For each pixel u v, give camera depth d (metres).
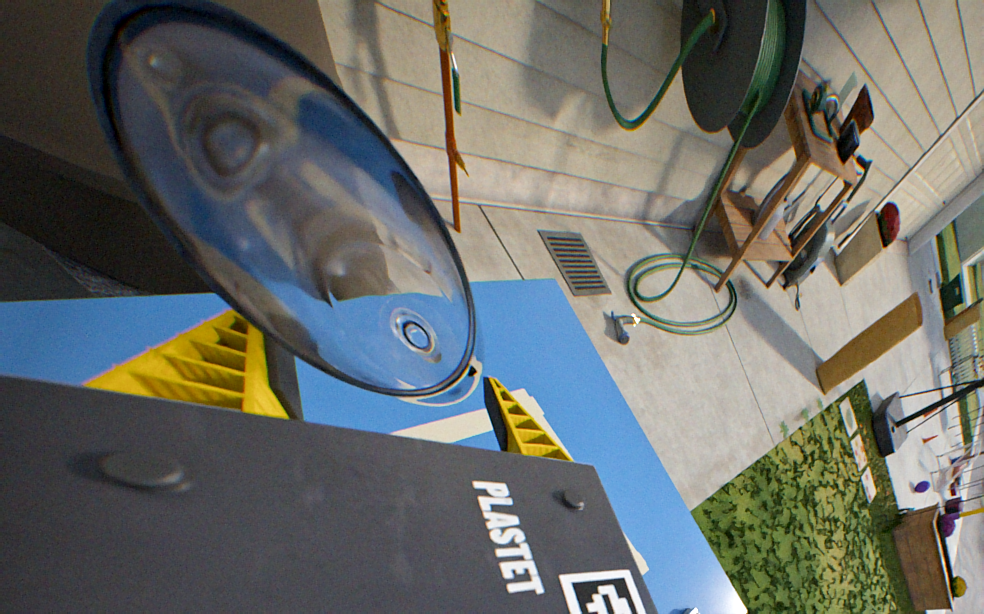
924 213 4.863
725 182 1.600
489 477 0.066
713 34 0.898
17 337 0.242
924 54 1.730
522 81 0.897
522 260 1.178
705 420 1.812
